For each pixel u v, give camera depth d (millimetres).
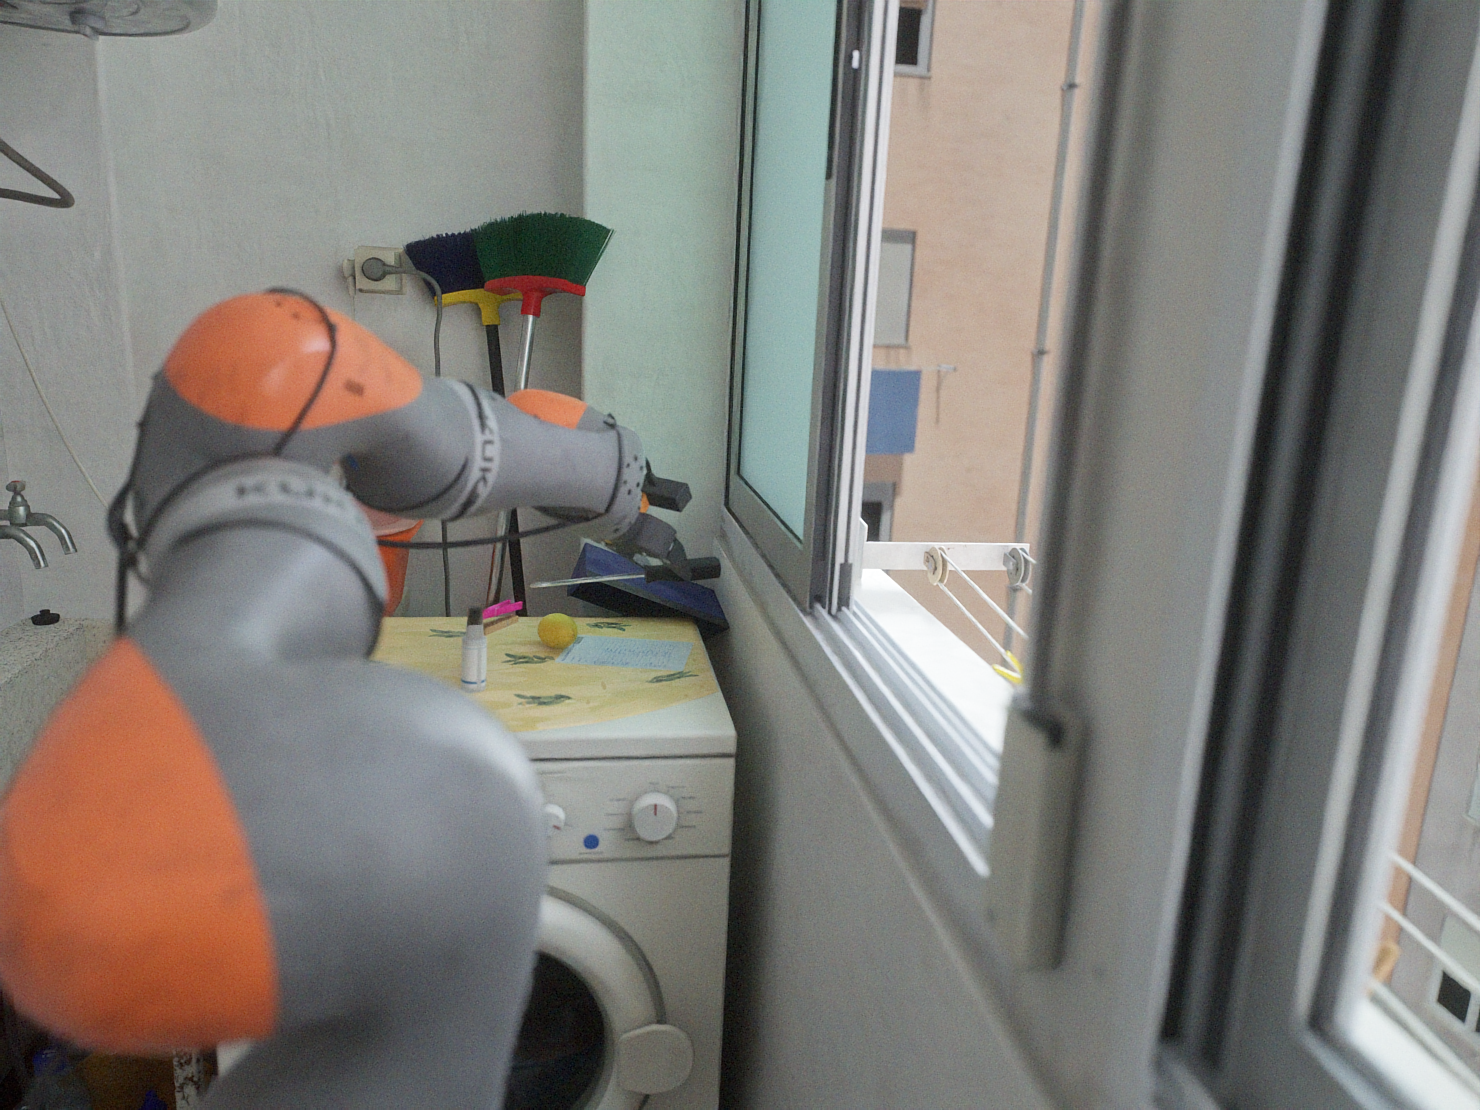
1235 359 413
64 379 1681
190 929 423
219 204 1830
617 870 1263
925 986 735
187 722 461
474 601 2061
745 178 1661
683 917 1291
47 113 1593
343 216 1864
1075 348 506
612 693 1337
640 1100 1306
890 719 912
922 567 1512
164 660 502
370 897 453
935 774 799
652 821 1224
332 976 456
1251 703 452
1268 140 395
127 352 1686
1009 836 559
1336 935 420
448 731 496
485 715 534
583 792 1226
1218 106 427
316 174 1842
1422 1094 540
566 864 1251
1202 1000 487
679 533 1855
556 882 1254
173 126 1793
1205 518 431
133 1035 437
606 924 1287
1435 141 365
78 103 1596
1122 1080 494
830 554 1185
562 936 1228
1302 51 378
